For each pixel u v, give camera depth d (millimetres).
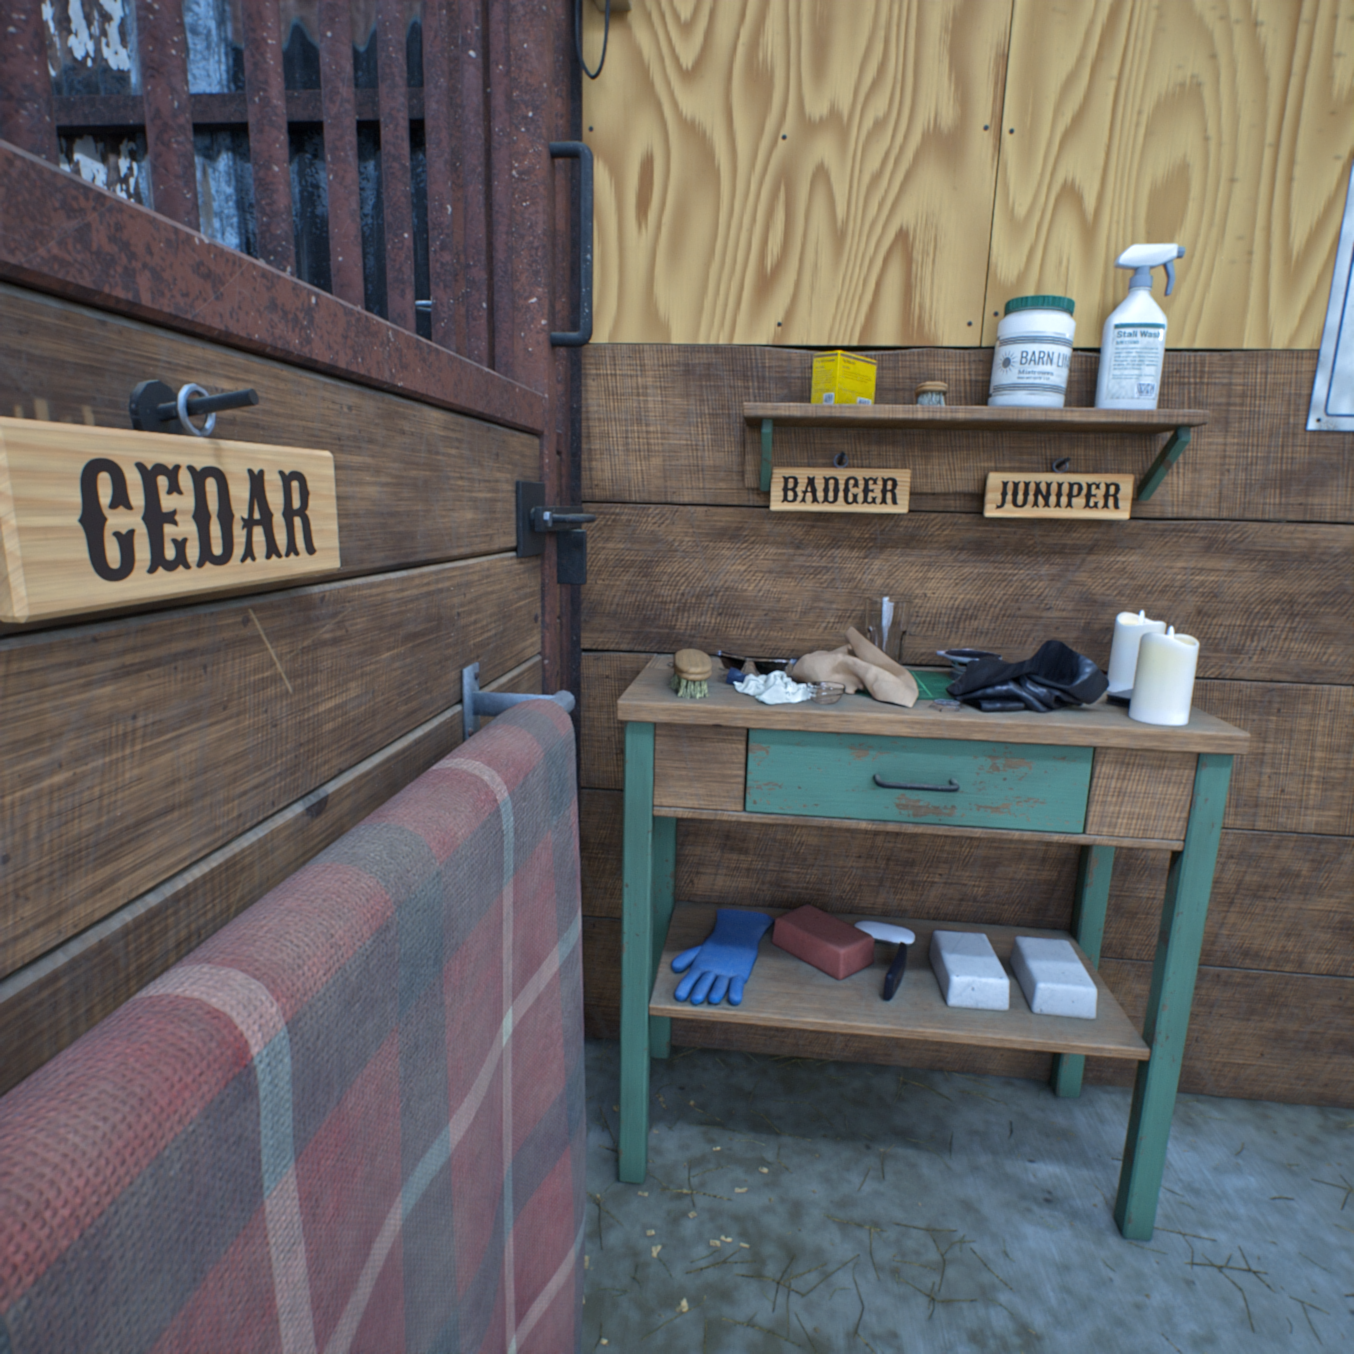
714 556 1594
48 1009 373
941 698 1320
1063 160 1398
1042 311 1319
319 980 362
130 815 417
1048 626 1552
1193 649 1178
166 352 426
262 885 529
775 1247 1329
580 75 1450
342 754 623
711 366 1526
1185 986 1264
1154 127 1374
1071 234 1419
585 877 1758
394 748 710
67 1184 239
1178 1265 1317
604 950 1788
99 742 396
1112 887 1638
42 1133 245
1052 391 1337
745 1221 1375
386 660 686
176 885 454
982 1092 1694
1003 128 1398
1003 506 1460
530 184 1030
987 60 1381
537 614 1110
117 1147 255
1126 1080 1717
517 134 1020
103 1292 247
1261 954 1633
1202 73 1352
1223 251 1399
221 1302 306
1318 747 1543
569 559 1208
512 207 1038
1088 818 1234
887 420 1358
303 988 351
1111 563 1518
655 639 1639
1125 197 1399
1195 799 1207
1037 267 1434
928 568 1556
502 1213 646
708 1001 1389
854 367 1397
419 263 1596
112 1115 260
